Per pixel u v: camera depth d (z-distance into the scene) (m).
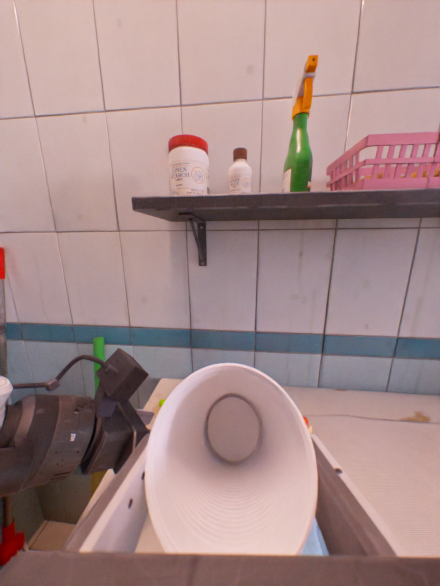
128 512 0.066
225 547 0.076
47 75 0.498
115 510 0.059
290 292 0.557
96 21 0.463
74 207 0.564
